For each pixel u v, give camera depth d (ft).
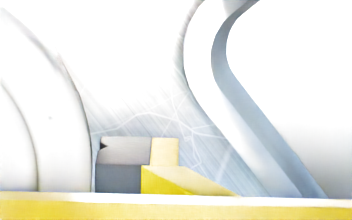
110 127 0.713
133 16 0.697
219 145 0.722
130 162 0.551
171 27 0.700
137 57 0.703
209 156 0.723
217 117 0.659
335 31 0.698
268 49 0.698
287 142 0.714
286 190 0.674
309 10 0.694
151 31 0.700
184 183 0.516
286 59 0.701
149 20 0.698
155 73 0.707
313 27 0.697
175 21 0.699
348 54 0.703
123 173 0.550
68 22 0.695
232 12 0.644
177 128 0.717
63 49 0.699
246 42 0.696
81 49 0.699
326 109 0.711
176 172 0.535
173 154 0.564
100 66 0.703
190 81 0.653
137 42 0.701
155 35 0.701
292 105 0.708
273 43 0.697
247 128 0.662
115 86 0.707
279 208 0.422
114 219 0.408
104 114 0.711
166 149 0.571
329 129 0.714
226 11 0.644
